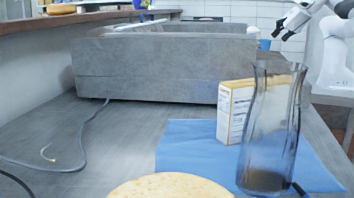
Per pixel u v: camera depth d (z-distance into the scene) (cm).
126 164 46.3
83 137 56.1
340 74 123.0
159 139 55.2
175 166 45.5
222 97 50.1
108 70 72.6
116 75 72.8
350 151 202.0
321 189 37.6
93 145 52.8
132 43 68.5
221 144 52.6
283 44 217.1
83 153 48.6
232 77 67.1
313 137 54.2
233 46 64.1
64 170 42.3
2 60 59.8
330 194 36.4
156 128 60.2
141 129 59.8
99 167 45.3
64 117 66.4
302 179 40.4
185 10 221.8
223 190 38.8
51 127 60.7
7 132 57.8
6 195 36.8
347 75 122.5
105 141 54.4
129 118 65.7
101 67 72.7
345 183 38.6
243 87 48.2
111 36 68.8
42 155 48.7
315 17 212.1
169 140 54.5
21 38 65.4
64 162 46.6
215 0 214.1
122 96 74.9
